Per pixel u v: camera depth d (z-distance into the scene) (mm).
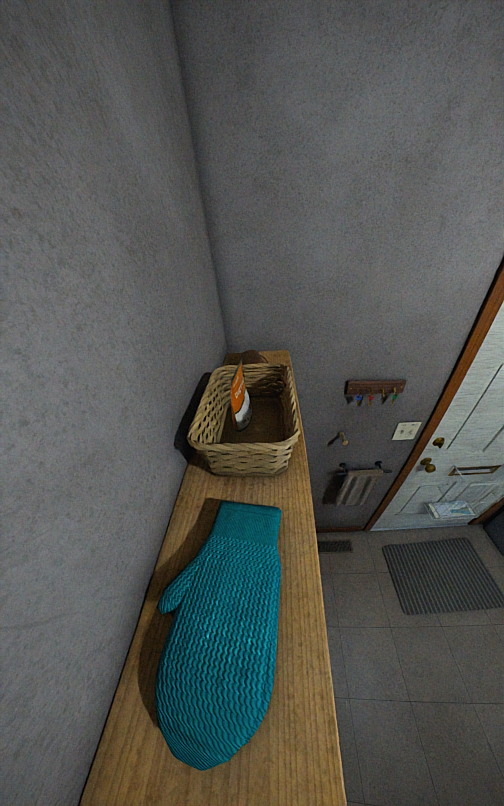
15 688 97
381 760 758
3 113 98
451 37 291
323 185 464
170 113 312
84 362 174
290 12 296
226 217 531
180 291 379
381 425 943
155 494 282
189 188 411
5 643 97
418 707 863
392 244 525
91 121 159
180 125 356
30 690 104
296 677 164
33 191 120
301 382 849
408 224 490
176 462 354
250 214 522
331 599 1316
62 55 127
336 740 132
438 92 336
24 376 123
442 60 310
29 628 110
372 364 766
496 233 467
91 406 182
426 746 765
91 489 176
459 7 270
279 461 328
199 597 209
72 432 161
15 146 106
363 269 577
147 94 242
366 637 1123
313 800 112
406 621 1145
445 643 1028
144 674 174
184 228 389
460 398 809
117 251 208
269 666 167
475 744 741
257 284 641
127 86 202
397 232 506
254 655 167
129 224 225
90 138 160
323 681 160
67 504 150
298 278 617
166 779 124
